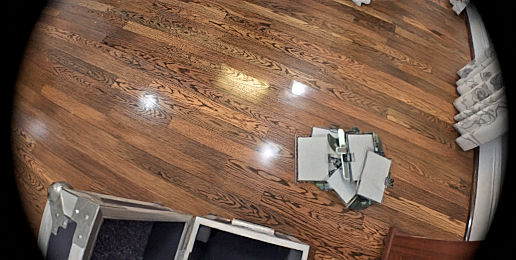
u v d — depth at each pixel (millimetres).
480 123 737
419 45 1017
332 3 1078
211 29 976
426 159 809
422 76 949
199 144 789
